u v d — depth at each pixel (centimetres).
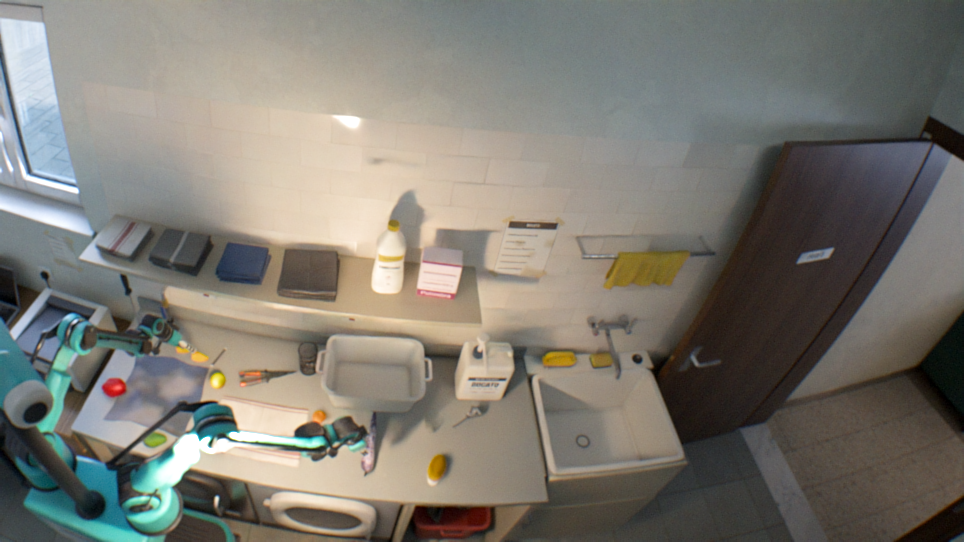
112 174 157.0
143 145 151.4
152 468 80.9
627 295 165.1
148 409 135.5
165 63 140.5
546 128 141.2
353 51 136.0
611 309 168.0
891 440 162.2
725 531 143.0
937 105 130.2
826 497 144.5
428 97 139.5
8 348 61.4
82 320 108.0
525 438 140.6
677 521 153.4
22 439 65.5
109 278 177.6
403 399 142.9
